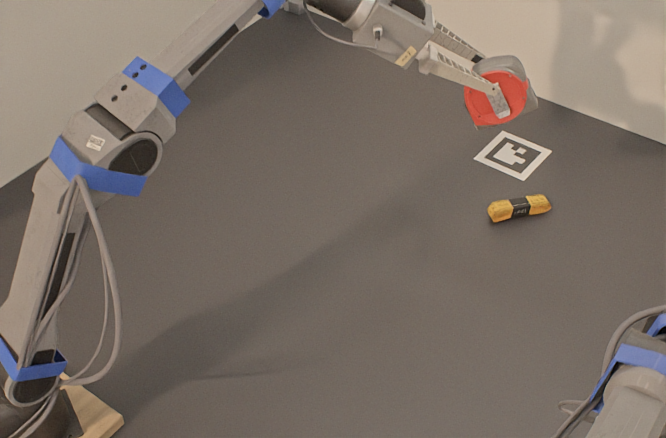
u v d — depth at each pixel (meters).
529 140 1.519
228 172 1.474
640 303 1.247
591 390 1.141
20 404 0.995
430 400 1.136
